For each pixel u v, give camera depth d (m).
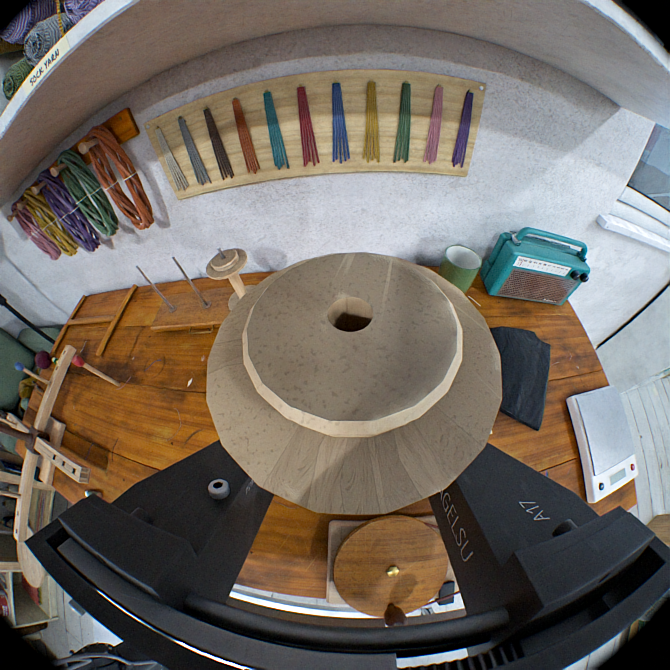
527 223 0.413
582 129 0.199
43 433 0.294
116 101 0.210
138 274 0.600
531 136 0.255
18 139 0.081
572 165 0.267
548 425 0.289
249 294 0.077
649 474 0.440
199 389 0.402
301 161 0.354
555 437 0.274
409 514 0.259
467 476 0.054
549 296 0.406
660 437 0.516
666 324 0.419
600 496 0.171
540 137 0.250
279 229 0.491
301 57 0.213
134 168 0.310
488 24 0.093
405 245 0.514
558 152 0.259
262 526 0.264
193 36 0.115
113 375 0.433
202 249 0.534
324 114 0.284
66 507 0.698
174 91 0.230
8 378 0.642
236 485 0.056
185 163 0.338
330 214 0.457
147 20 0.054
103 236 0.465
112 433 0.350
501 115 0.244
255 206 0.441
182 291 0.570
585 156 0.238
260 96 0.256
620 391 0.694
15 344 0.731
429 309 0.051
